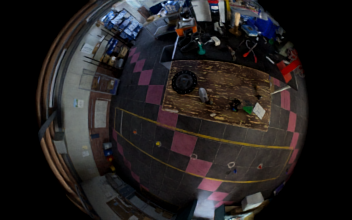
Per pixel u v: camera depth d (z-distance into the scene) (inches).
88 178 56.67
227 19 19.05
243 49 19.33
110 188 71.18
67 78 38.09
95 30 42.29
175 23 57.96
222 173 43.21
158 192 68.15
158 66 76.06
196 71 28.81
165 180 64.99
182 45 31.53
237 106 20.62
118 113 104.23
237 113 21.72
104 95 107.15
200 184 49.36
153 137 73.23
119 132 101.93
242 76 20.76
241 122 20.79
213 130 51.64
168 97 33.42
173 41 70.74
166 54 49.30
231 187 35.11
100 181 72.78
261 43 12.76
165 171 65.76
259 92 17.42
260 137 33.12
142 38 99.66
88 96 81.76
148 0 44.65
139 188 84.94
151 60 81.59
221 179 42.19
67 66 30.45
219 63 24.75
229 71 23.11
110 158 111.49
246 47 18.33
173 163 62.79
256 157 31.54
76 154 52.63
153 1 53.79
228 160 43.37
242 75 20.73
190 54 30.48
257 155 31.46
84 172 54.52
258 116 17.49
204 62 27.42
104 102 106.86
